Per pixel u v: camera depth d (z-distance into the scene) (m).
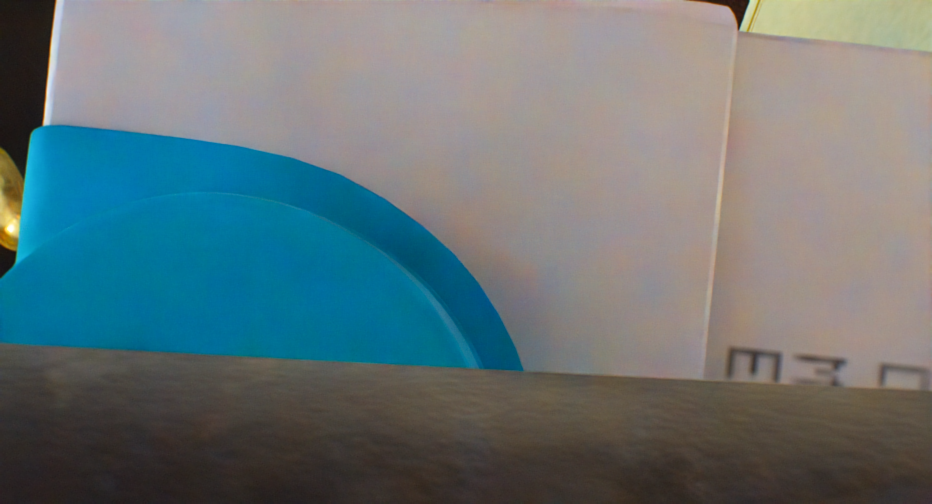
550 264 0.138
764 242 0.139
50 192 0.140
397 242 0.139
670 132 0.138
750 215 0.139
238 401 0.065
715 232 0.138
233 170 0.139
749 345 0.138
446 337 0.124
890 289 0.138
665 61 0.139
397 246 0.139
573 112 0.139
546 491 0.062
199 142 0.140
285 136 0.140
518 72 0.139
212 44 0.140
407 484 0.062
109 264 0.125
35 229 0.140
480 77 0.139
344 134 0.140
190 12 0.140
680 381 0.069
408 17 0.140
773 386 0.069
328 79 0.140
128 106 0.140
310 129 0.140
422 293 0.124
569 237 0.138
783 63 0.139
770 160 0.139
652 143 0.138
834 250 0.139
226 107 0.140
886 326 0.138
